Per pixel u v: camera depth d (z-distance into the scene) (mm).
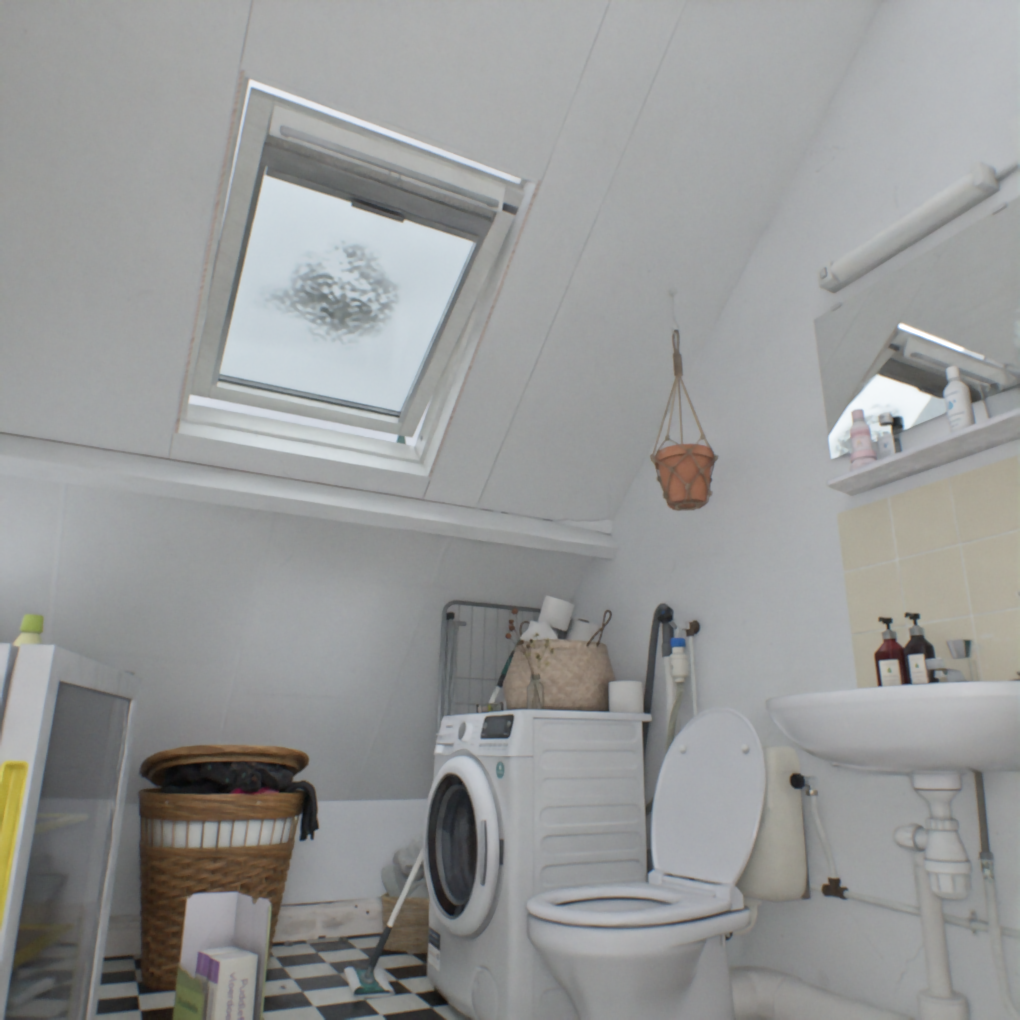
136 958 2695
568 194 2042
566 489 2634
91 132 1654
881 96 1940
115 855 1280
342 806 3280
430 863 2352
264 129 1759
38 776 911
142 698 2631
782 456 2078
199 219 1819
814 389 2009
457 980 2133
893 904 1573
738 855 1705
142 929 2462
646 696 2378
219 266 1987
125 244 1804
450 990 2165
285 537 2418
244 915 2052
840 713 1293
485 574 2756
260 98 1710
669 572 2445
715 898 1654
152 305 1901
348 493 2354
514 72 1831
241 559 2417
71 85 1595
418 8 1697
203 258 1873
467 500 2540
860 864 1682
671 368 2467
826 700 1315
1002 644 1469
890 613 1701
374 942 2994
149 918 2399
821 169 2096
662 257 2229
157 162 1725
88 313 1868
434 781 2395
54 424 2001
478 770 2188
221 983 1875
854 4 1961
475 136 1890
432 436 2449
